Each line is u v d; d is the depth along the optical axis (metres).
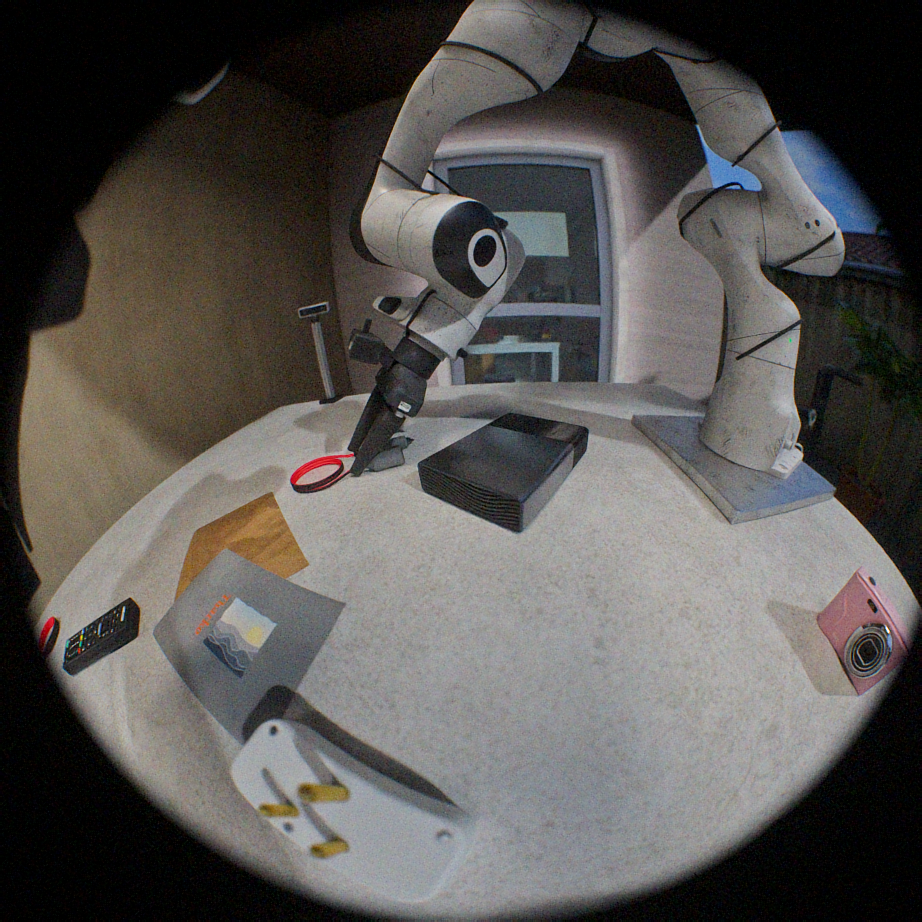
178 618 0.121
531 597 0.171
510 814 0.050
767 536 0.165
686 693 0.087
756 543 0.163
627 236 1.113
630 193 0.954
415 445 0.409
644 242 1.112
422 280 1.363
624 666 0.115
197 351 0.569
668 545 0.191
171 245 0.315
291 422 0.610
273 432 0.555
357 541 0.230
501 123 0.785
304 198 0.862
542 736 0.088
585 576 0.180
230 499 0.299
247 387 0.835
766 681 0.065
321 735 0.083
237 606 0.150
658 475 0.285
